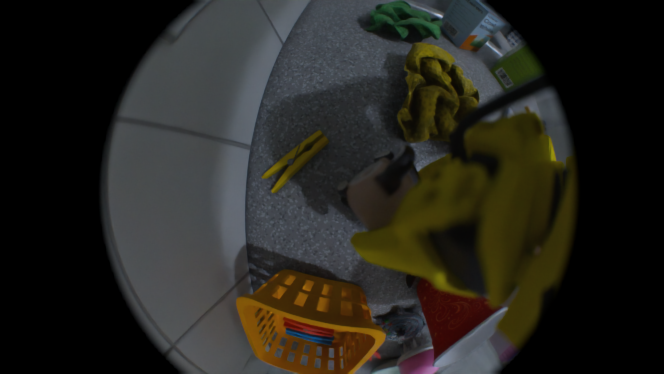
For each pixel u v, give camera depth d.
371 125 0.143
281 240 0.159
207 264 0.092
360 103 0.141
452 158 0.057
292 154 0.139
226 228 0.123
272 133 0.149
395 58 0.132
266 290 0.110
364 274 0.157
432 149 0.141
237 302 0.089
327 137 0.146
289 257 0.161
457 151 0.052
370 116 0.142
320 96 0.143
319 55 0.137
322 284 0.143
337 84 0.140
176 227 0.062
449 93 0.101
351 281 0.159
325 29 0.131
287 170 0.141
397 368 0.165
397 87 0.136
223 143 0.105
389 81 0.136
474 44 0.091
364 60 0.135
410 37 0.124
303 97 0.144
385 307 0.161
